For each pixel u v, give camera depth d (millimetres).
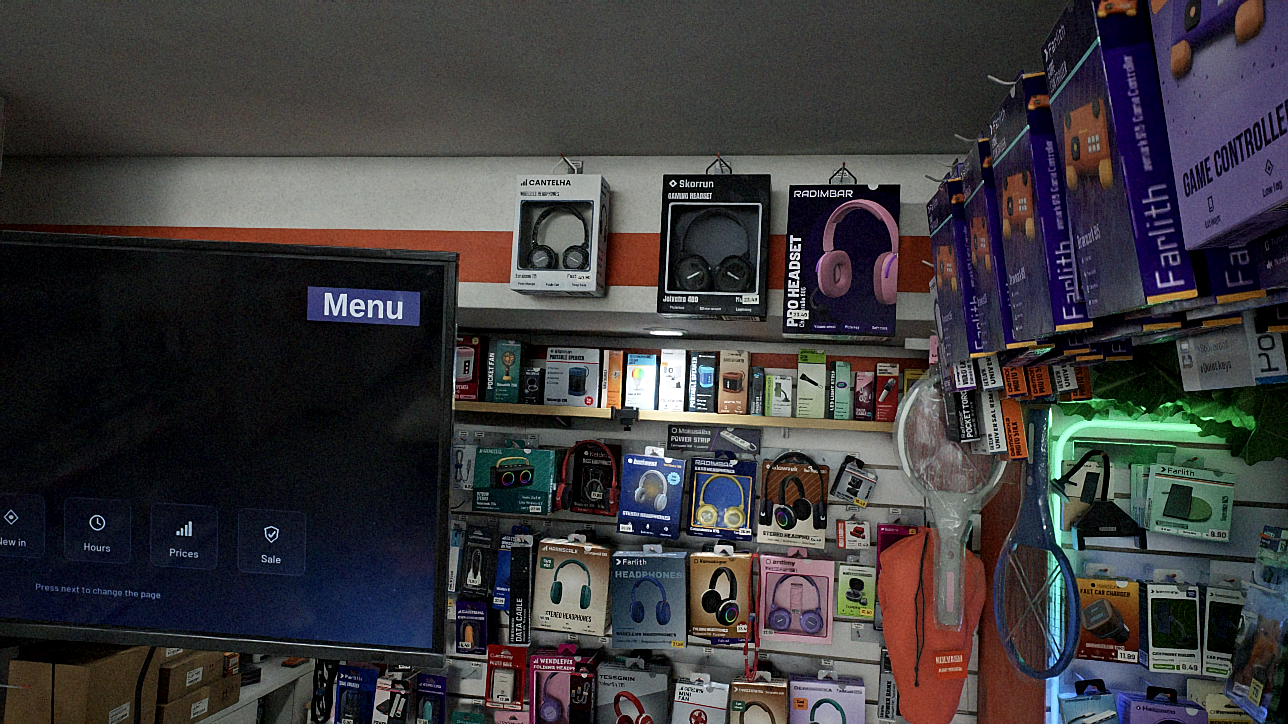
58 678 2653
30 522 1171
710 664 2267
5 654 2816
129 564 1165
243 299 1127
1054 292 813
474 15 1188
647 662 2231
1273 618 1188
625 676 2140
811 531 2164
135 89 1556
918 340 1657
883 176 1706
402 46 1304
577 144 1737
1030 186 836
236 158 1961
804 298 1591
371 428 1126
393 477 1128
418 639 1141
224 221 1955
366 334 1118
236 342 1132
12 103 1674
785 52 1257
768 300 1729
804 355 2135
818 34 1194
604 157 1809
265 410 1135
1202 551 1563
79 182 2028
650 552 2126
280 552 1147
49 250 1143
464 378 2293
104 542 1165
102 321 1144
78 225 2019
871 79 1340
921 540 1646
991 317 1057
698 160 1773
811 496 2170
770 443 2281
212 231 1957
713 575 2122
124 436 1153
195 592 1160
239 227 1948
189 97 1582
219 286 1129
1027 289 887
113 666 2726
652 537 2316
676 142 1692
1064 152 758
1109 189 661
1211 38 497
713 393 2169
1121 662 1467
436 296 1107
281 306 1124
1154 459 1584
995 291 1013
